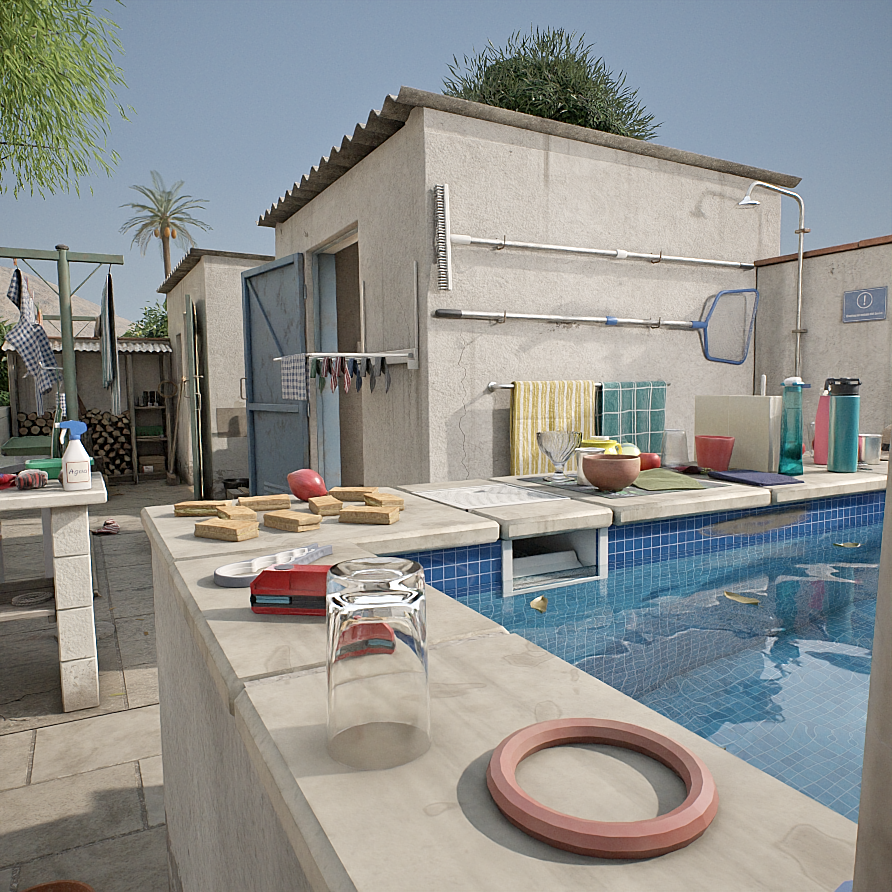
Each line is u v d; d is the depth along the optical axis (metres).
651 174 3.499
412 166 3.042
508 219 3.144
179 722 1.197
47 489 2.519
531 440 3.174
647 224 3.511
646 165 3.487
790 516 1.720
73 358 3.235
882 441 2.289
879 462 2.104
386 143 3.284
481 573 1.327
